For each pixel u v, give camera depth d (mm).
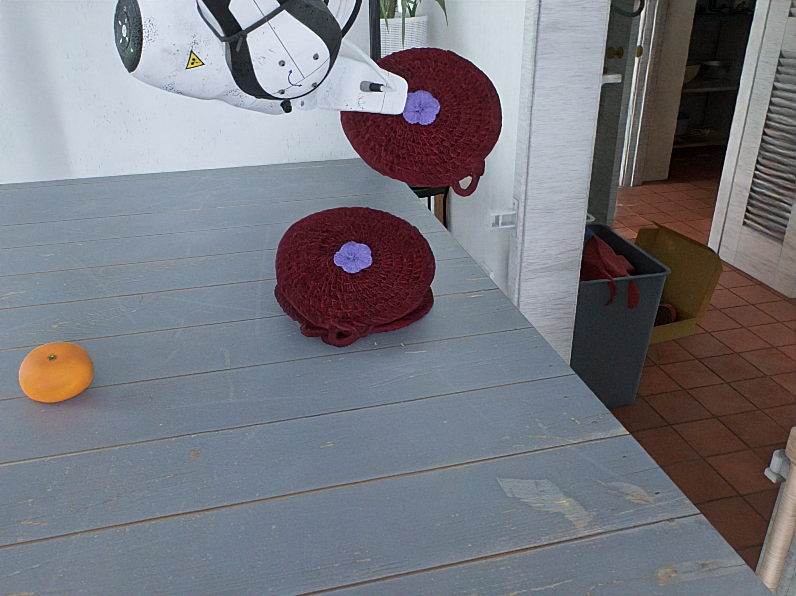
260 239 1119
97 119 1420
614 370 2081
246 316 877
